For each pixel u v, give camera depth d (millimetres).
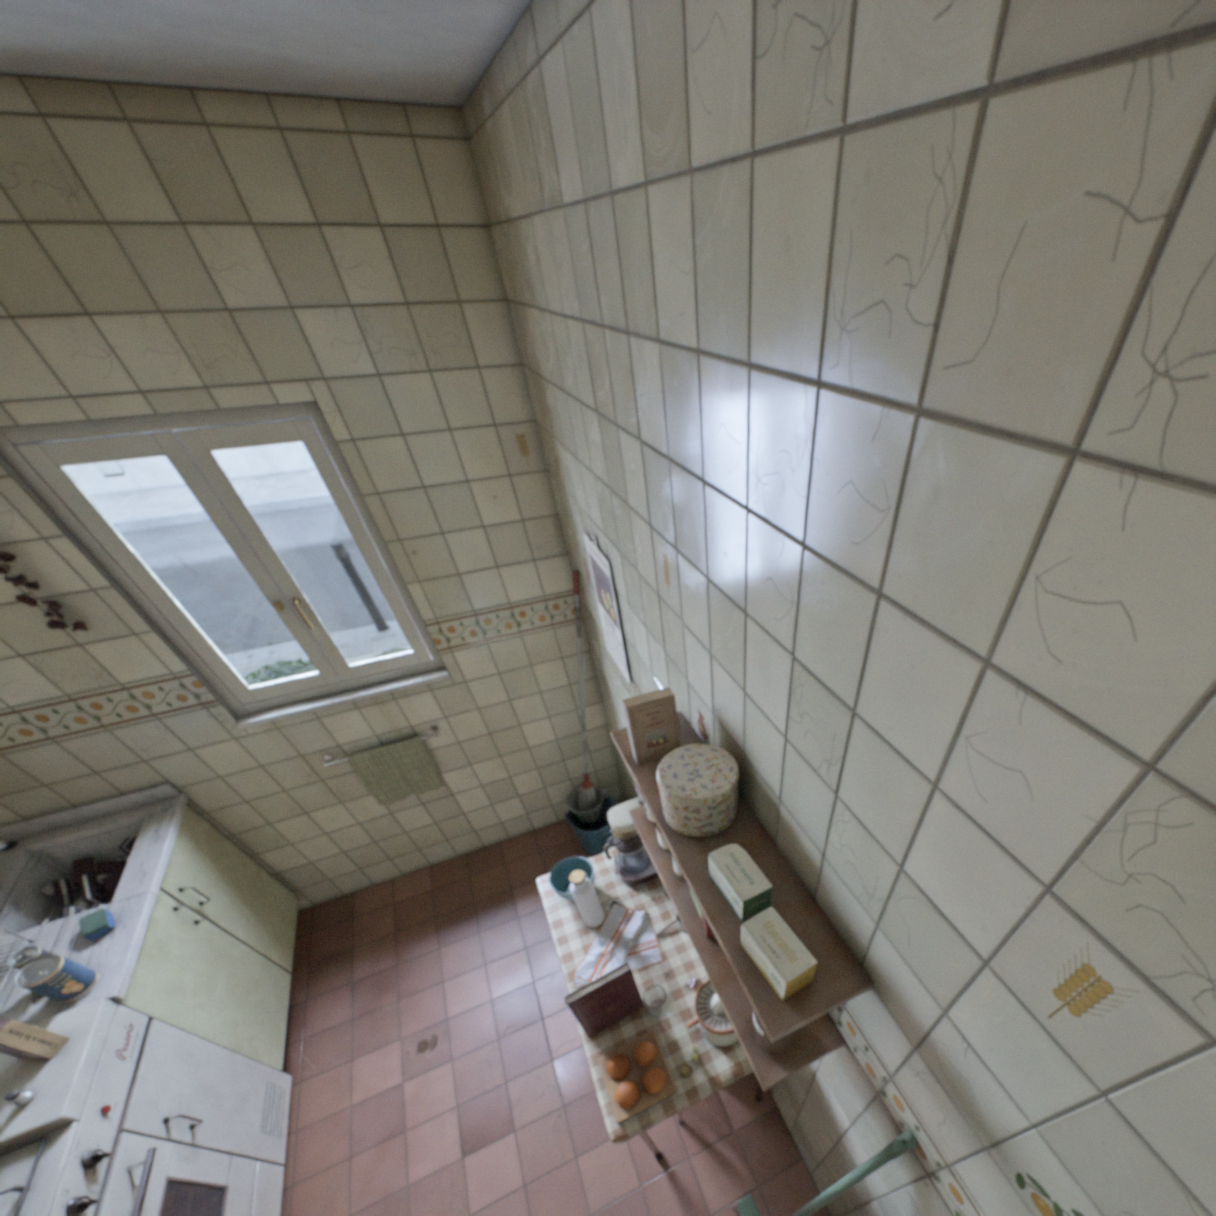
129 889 1751
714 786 988
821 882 902
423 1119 2045
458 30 871
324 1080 2146
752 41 434
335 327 1453
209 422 1489
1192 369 260
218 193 1235
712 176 537
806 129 416
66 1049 1381
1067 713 384
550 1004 2357
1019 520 366
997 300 330
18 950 1471
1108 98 254
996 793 471
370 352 1515
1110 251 273
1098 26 249
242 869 2290
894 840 649
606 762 2978
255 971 2135
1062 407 317
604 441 1172
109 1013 1477
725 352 623
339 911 2703
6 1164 1235
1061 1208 594
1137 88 244
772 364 551
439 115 1300
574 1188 1890
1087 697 365
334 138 1255
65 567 1526
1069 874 429
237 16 813
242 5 778
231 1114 1748
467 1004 2360
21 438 1363
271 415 1533
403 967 2486
